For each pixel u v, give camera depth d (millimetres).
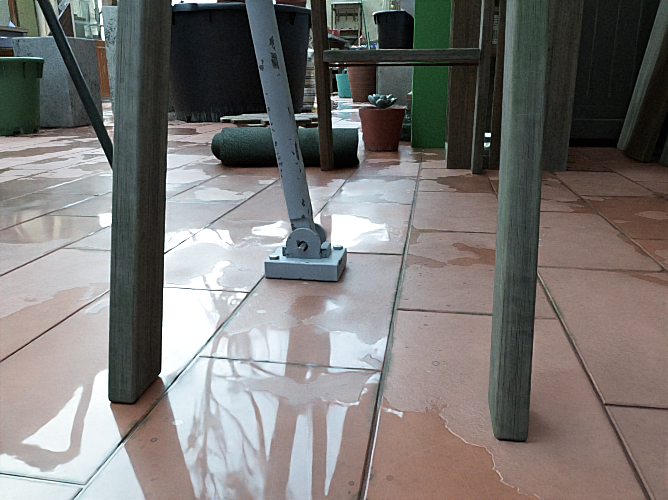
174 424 352
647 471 305
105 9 3400
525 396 329
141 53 364
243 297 556
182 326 492
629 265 640
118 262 370
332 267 590
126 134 366
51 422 354
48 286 589
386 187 1106
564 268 632
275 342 462
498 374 332
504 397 331
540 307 526
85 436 340
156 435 341
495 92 1256
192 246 726
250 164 1413
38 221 865
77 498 291
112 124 2746
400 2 2470
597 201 970
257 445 331
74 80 1060
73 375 411
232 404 373
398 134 1649
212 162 1454
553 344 452
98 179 1224
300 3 2912
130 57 364
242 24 2610
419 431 343
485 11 1057
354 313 518
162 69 391
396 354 439
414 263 653
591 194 1026
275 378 405
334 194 1046
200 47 2654
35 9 5348
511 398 331
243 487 297
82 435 341
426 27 1586
